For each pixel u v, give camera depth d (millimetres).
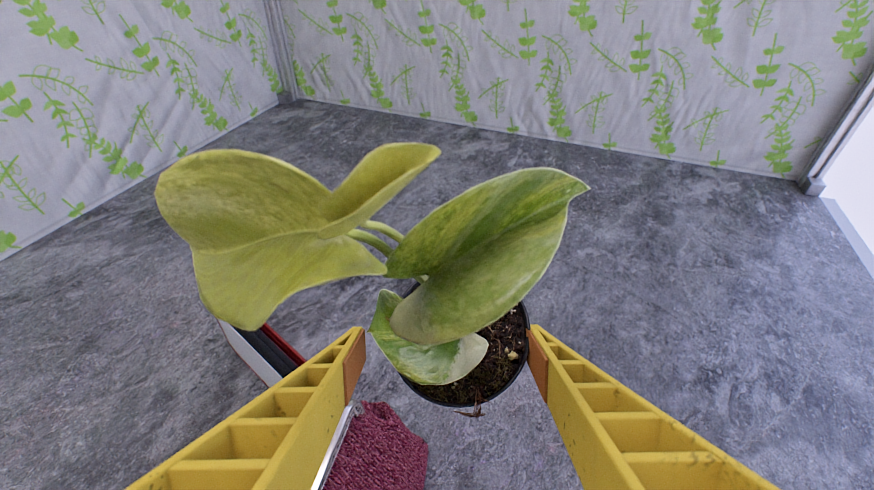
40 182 662
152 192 791
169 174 84
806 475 432
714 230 755
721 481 87
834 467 439
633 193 843
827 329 584
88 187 731
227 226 94
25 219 655
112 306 575
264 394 116
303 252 89
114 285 605
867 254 721
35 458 420
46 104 647
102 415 457
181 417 458
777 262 692
